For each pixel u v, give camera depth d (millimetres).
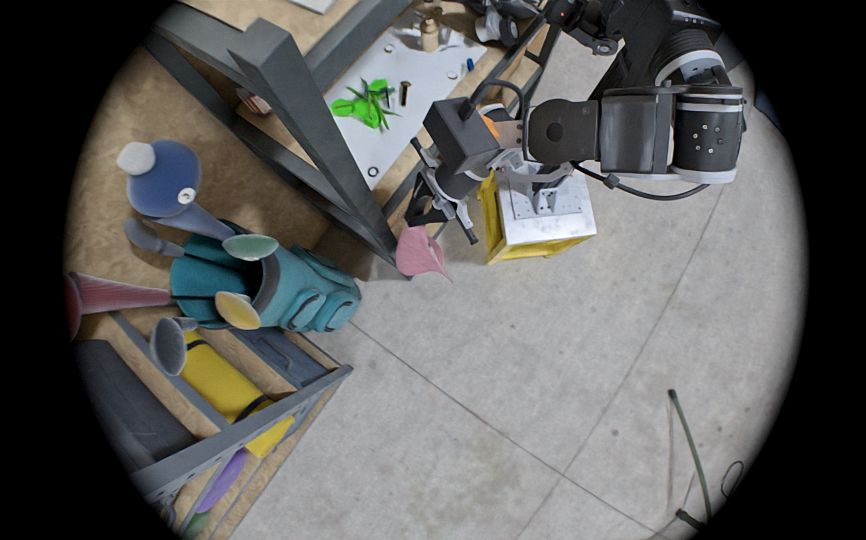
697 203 1606
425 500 1393
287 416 828
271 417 720
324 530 1368
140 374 582
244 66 215
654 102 253
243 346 963
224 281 838
